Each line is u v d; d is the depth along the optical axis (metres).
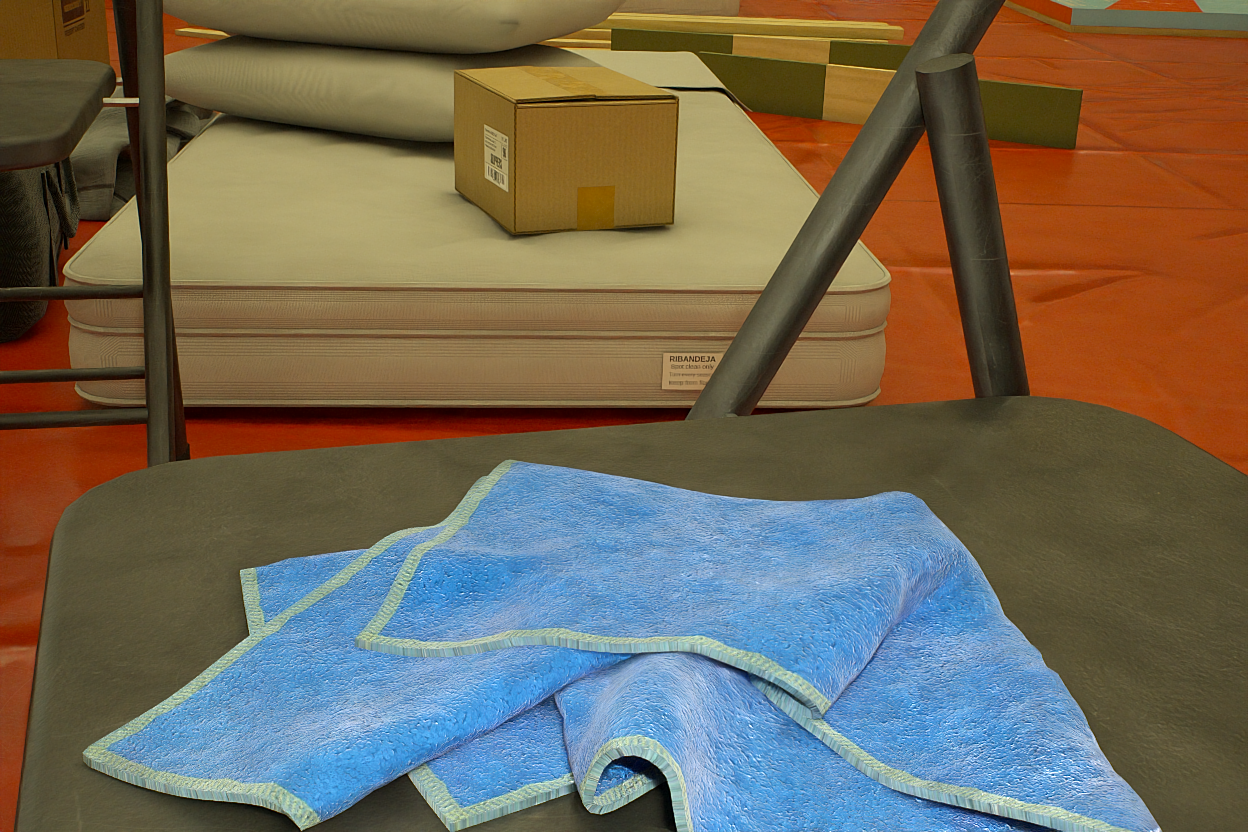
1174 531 0.483
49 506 1.537
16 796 1.077
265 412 1.805
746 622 0.365
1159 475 0.526
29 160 1.040
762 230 1.908
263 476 0.501
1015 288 2.432
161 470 0.502
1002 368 0.607
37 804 0.330
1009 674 0.372
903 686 0.377
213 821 0.325
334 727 0.341
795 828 0.325
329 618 0.396
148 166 1.253
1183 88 4.660
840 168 0.596
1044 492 0.509
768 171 2.296
